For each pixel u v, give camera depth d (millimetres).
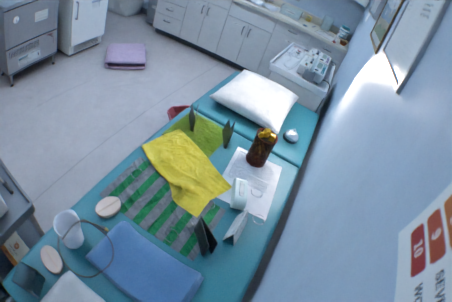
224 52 3329
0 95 1783
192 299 735
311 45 2850
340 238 481
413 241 247
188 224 935
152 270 745
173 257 823
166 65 3008
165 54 3200
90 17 2469
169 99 2556
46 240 673
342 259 414
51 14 1947
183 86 2792
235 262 882
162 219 913
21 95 1900
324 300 375
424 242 225
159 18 3407
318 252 551
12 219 697
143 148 1108
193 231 921
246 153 1309
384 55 809
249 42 3128
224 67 3393
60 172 1575
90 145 1843
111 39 3123
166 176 1047
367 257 336
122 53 2719
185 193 1021
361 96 969
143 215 897
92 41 2787
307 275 525
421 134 359
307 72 1813
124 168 1013
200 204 1010
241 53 3248
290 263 706
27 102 1875
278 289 651
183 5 3171
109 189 919
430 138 324
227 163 1222
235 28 3096
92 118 2043
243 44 3172
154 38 3463
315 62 1775
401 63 598
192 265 824
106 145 1901
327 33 2976
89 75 2439
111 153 1866
